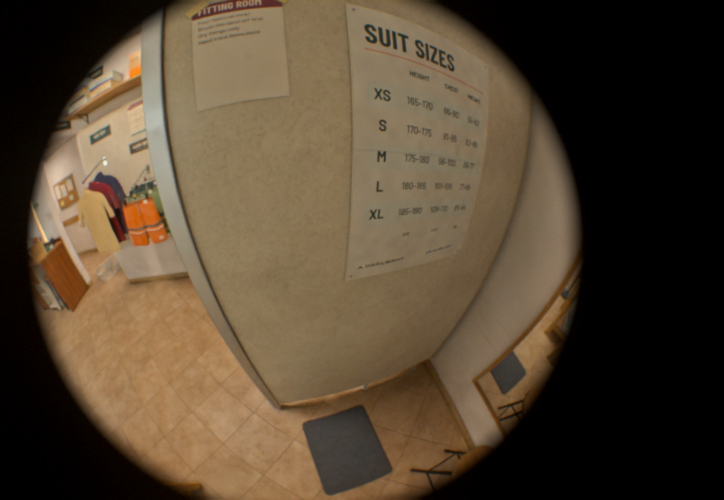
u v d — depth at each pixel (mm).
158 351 1338
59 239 1387
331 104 280
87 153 1120
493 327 652
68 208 2202
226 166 305
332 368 785
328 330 600
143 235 1460
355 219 403
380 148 332
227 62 208
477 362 720
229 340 531
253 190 337
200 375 1220
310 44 214
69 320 1335
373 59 235
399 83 264
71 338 1136
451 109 297
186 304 1848
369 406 1022
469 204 447
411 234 456
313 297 504
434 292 634
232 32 178
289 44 210
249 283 442
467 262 597
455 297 715
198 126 257
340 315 568
